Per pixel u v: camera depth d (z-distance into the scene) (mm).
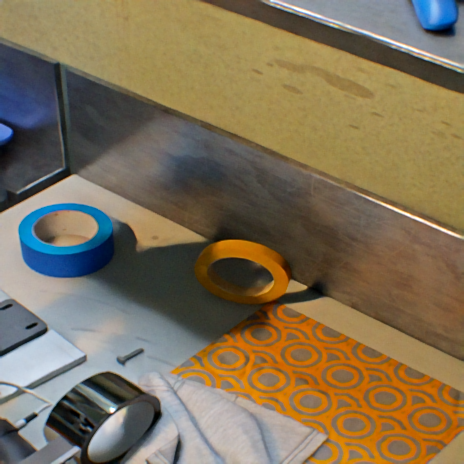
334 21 843
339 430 1197
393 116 1199
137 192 1494
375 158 1258
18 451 997
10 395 1216
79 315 1333
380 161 1256
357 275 1312
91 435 1076
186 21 1309
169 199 1457
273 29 1228
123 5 1361
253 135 1366
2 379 1231
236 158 1315
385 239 1240
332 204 1259
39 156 1594
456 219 1238
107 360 1274
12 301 1320
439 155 1193
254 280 1391
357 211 1240
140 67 1420
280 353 1289
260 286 1383
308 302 1362
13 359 1256
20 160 1585
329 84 1229
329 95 1240
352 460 1164
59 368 1248
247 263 1417
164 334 1311
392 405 1228
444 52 809
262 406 1217
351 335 1317
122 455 1153
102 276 1390
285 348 1296
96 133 1466
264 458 1123
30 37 1530
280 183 1293
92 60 1474
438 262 1209
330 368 1272
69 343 1279
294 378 1258
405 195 1266
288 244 1358
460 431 1199
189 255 1427
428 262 1219
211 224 1433
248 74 1301
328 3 867
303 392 1241
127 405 1095
